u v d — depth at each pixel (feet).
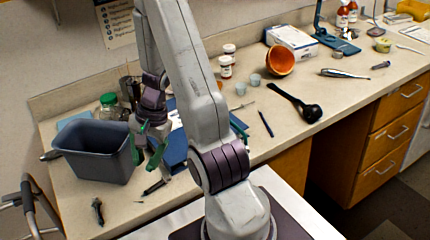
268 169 3.070
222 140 1.510
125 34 3.876
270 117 3.486
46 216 4.606
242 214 1.474
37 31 3.336
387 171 5.546
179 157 2.944
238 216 1.467
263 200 1.579
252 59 4.549
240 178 1.535
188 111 1.415
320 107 3.304
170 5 1.356
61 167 3.133
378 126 4.361
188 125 1.510
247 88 3.971
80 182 2.954
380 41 4.383
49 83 3.693
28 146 3.930
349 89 3.780
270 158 3.310
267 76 4.155
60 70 3.689
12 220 4.322
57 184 2.952
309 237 1.698
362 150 4.614
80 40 3.642
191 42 1.387
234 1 4.471
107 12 3.624
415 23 5.627
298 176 3.821
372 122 4.258
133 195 2.787
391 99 4.170
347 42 4.653
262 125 3.392
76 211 2.685
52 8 3.280
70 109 3.929
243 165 1.498
